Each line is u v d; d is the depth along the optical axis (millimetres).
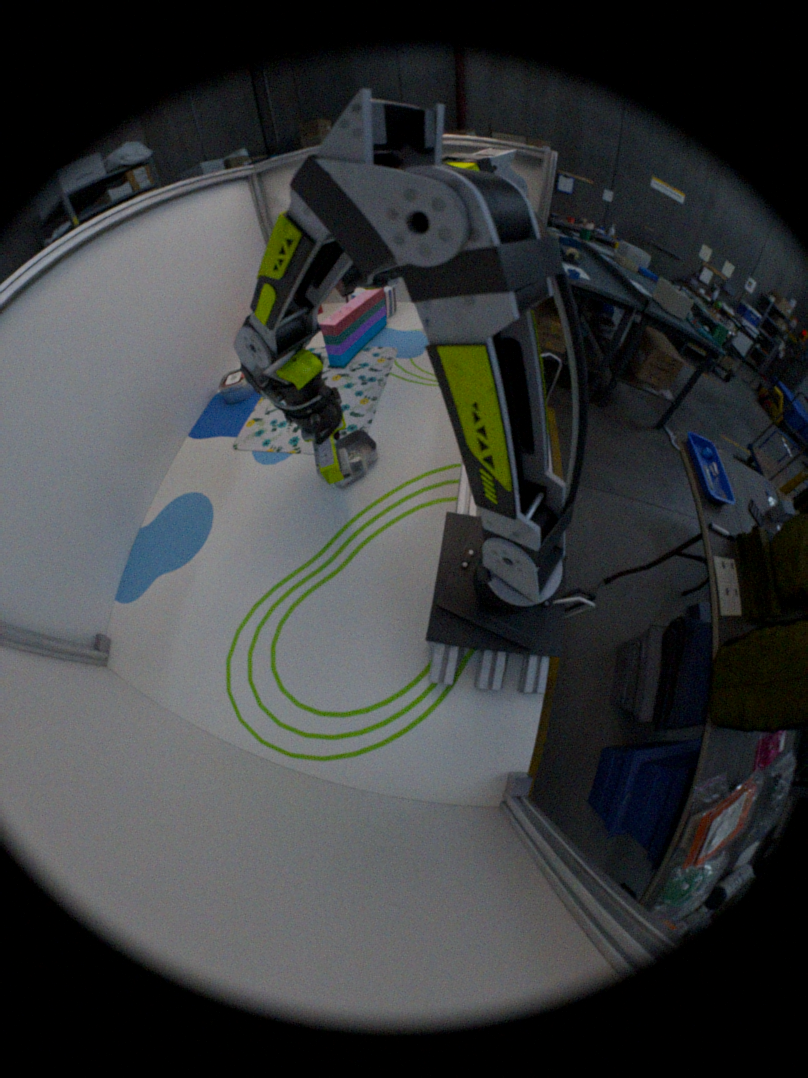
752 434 1697
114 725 224
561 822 826
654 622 1162
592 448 1592
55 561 302
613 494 1460
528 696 365
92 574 391
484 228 72
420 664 395
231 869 105
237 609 437
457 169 57
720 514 594
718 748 338
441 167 56
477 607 372
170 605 443
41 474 254
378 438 552
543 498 251
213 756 288
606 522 1396
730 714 308
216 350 607
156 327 402
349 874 140
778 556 375
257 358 270
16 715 94
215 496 526
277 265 138
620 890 65
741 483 634
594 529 1385
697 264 1758
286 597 442
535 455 224
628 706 884
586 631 1191
